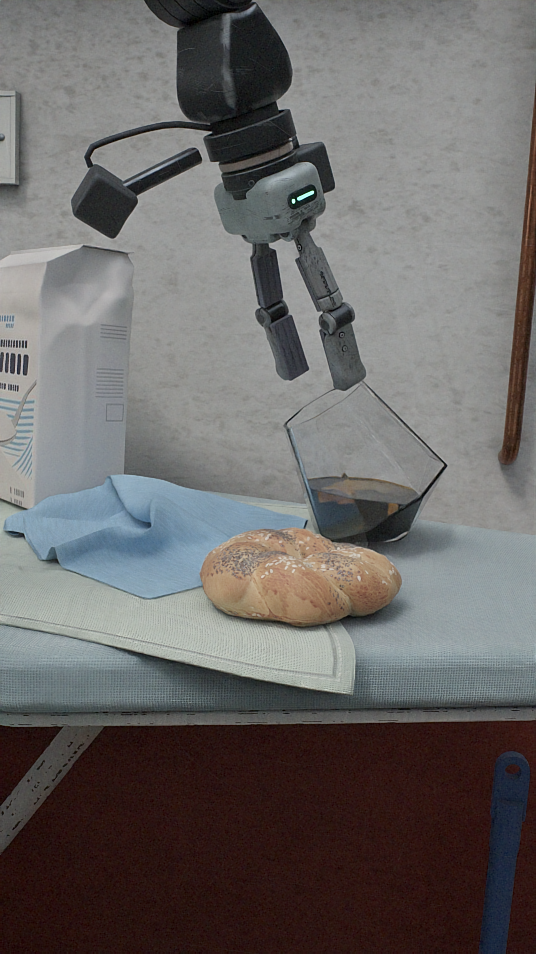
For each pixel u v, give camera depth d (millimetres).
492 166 623
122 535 443
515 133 617
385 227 641
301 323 661
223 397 679
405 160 631
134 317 680
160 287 673
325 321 435
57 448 539
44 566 433
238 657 325
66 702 326
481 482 660
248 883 743
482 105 617
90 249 541
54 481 542
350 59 625
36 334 525
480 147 622
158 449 694
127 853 755
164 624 352
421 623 377
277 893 740
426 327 648
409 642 352
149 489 523
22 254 588
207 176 654
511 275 633
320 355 663
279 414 675
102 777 747
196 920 756
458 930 721
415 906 723
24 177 675
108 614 363
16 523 489
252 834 734
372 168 635
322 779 717
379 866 722
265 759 722
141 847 752
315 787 719
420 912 723
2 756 758
